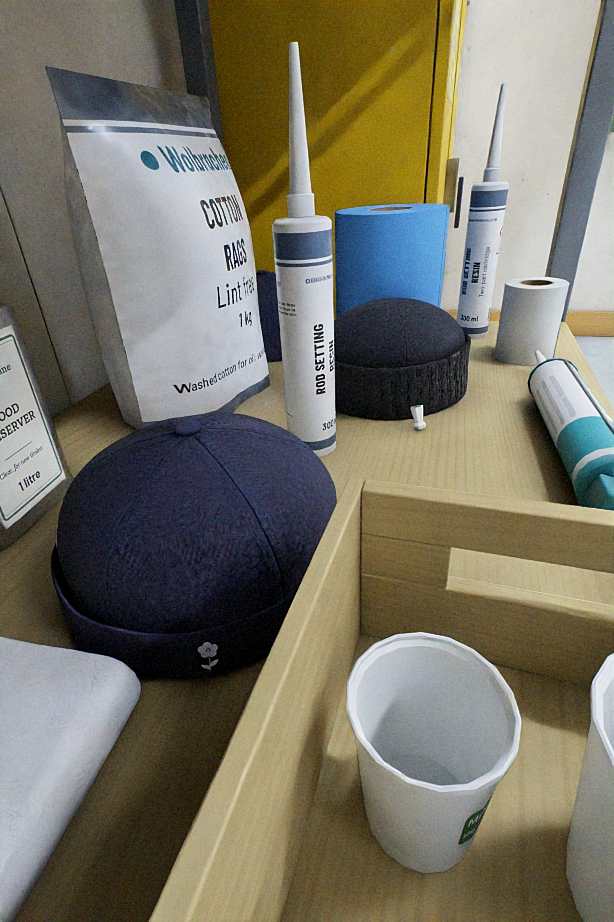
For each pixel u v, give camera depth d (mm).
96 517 278
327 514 314
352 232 679
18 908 196
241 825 135
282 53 858
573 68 1193
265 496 283
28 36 591
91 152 428
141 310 495
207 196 500
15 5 573
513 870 201
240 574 267
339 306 758
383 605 282
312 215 405
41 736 230
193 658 278
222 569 265
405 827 181
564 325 829
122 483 288
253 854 148
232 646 280
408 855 194
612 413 547
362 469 474
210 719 266
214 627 273
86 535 277
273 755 156
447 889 196
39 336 639
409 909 192
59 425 595
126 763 249
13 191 586
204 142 542
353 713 182
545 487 433
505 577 343
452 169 1067
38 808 207
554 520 223
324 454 500
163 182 459
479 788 157
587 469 380
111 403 645
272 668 162
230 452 300
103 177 438
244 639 281
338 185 931
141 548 263
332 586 211
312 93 873
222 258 520
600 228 1326
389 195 916
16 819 202
